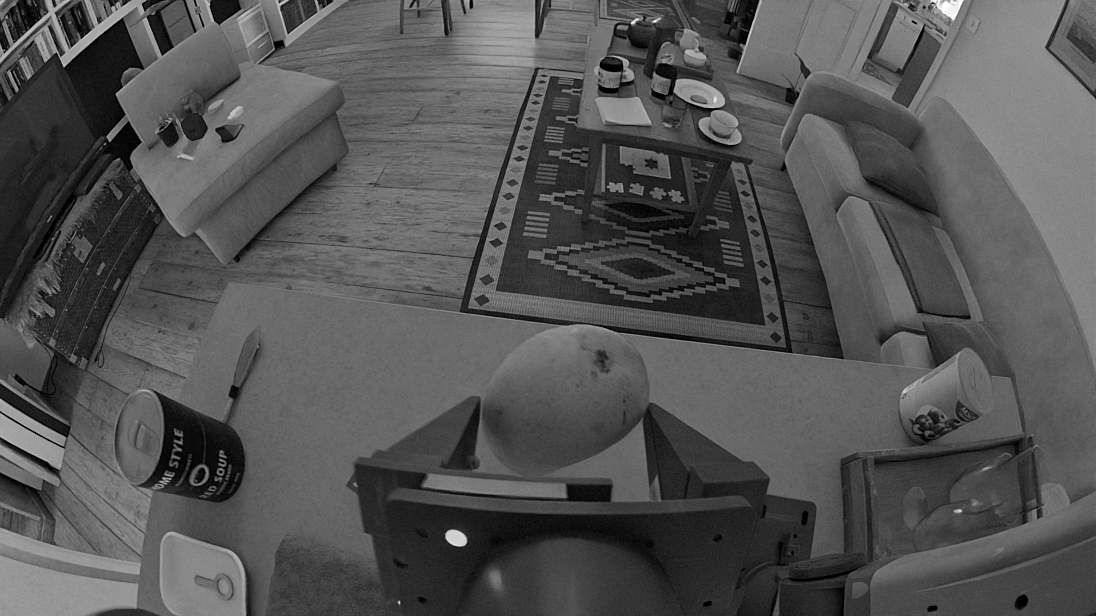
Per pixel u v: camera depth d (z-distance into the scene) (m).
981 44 0.864
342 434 0.329
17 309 0.649
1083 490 0.366
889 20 2.781
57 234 0.842
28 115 0.523
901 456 0.304
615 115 1.153
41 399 0.852
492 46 2.341
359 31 2.592
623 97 1.228
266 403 0.335
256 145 1.138
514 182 1.628
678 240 1.514
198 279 1.337
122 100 0.898
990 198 0.930
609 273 1.417
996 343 0.733
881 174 1.127
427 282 1.372
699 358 0.384
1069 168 0.550
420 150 1.736
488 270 1.400
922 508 0.292
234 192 1.146
